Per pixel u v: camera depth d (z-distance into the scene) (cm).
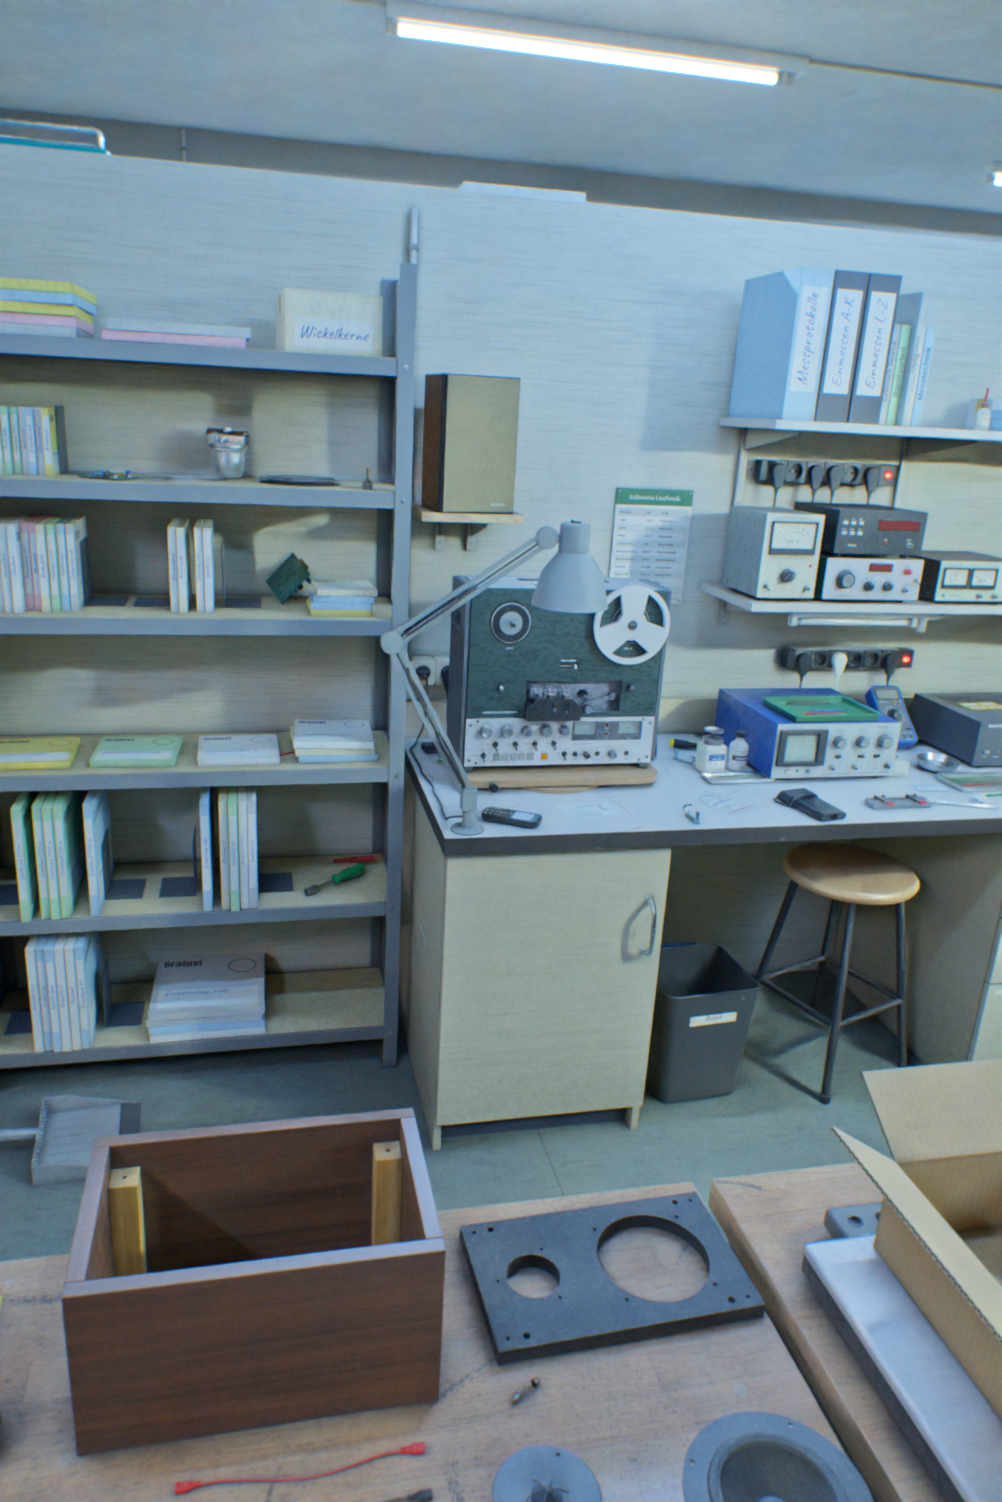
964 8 277.5
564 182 481.3
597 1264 105.5
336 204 233.9
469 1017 230.2
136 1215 96.6
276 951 289.3
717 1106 262.9
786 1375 96.1
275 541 254.3
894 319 237.7
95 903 241.8
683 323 258.4
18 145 232.9
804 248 258.9
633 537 272.7
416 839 256.5
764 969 282.5
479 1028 231.6
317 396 245.8
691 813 232.9
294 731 251.6
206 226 229.9
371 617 236.8
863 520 251.5
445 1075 233.7
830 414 241.6
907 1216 87.3
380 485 242.3
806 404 239.6
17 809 230.1
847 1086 273.7
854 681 301.0
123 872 265.7
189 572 240.3
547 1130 250.8
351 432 250.0
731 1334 100.1
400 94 380.3
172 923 246.6
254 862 246.8
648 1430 90.2
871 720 257.5
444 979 225.8
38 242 224.1
